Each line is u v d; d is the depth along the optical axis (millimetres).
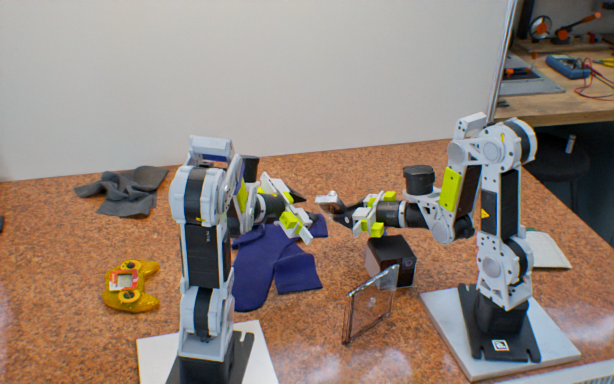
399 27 1822
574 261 1548
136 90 1705
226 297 1078
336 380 1206
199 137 1016
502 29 1917
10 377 1178
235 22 1687
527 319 1328
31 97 1640
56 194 1690
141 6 1603
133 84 1695
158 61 1683
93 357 1227
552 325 1331
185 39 1673
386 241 1440
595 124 2703
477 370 1218
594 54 2745
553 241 1606
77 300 1356
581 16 2932
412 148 1995
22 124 1667
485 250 1257
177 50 1682
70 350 1239
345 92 1878
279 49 1757
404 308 1381
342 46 1804
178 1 1621
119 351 1242
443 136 2052
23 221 1583
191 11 1642
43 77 1623
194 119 1791
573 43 2804
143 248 1515
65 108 1677
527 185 1838
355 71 1853
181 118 1779
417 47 1869
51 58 1606
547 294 1441
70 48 1606
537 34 2744
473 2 1847
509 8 1872
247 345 1232
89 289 1387
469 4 1847
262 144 1888
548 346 1280
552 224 1677
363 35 1804
